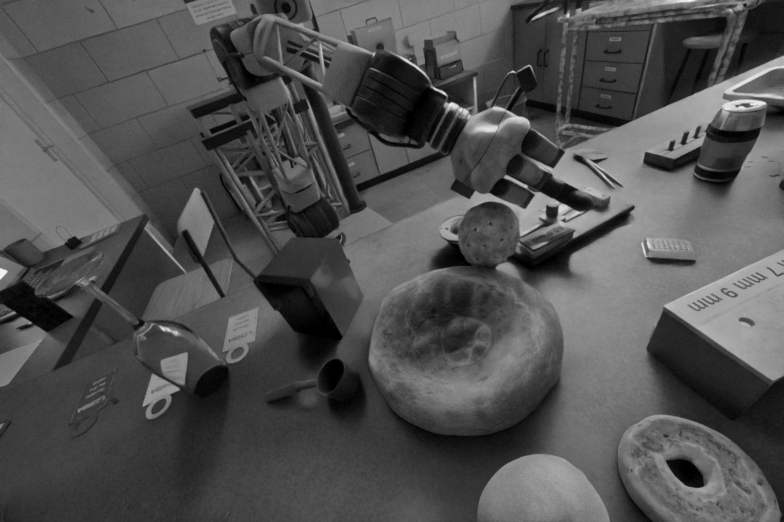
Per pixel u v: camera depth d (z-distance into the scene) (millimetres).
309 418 361
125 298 1663
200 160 2697
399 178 2806
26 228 1556
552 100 2961
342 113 2369
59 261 1265
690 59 2242
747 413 270
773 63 754
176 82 2372
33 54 2047
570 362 338
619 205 483
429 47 2520
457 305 392
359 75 407
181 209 2846
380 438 326
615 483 256
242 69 635
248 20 633
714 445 238
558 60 2725
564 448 282
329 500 295
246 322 507
